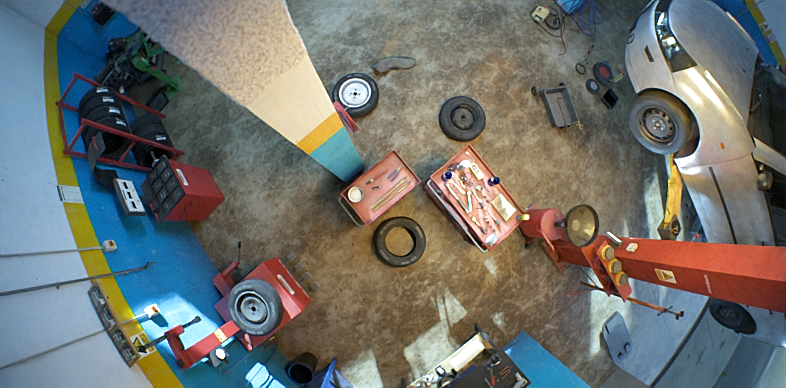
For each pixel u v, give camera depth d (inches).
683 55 42.26
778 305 20.82
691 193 61.57
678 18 43.52
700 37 39.76
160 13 15.09
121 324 52.66
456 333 127.11
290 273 120.78
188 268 108.42
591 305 127.62
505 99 134.41
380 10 137.63
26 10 45.60
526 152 132.70
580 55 136.81
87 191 71.79
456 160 100.91
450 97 134.30
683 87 45.77
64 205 57.69
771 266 24.02
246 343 102.70
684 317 126.07
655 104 58.53
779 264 22.04
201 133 133.16
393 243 129.86
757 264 28.12
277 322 94.64
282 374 113.01
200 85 135.02
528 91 134.82
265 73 32.40
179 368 67.99
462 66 135.45
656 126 63.76
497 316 127.61
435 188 113.53
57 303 39.89
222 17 20.55
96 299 50.48
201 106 134.17
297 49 32.85
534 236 114.94
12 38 39.86
